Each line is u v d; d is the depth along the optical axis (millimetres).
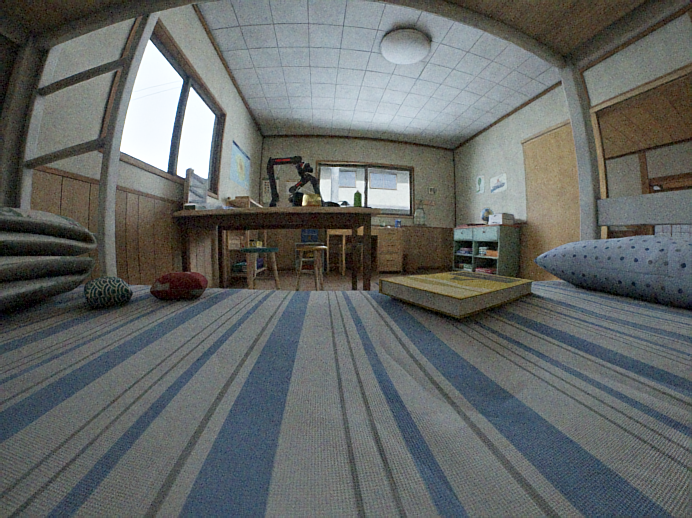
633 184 2622
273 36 1508
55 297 204
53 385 63
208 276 2009
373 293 396
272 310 268
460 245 3811
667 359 86
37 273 143
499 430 80
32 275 138
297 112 2996
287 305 296
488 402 102
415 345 187
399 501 52
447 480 59
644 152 2273
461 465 65
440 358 162
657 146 2006
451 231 4402
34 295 137
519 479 52
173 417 77
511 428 79
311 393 116
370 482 61
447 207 4345
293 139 3779
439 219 4342
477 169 3562
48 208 462
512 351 155
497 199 3147
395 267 3698
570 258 370
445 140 3859
